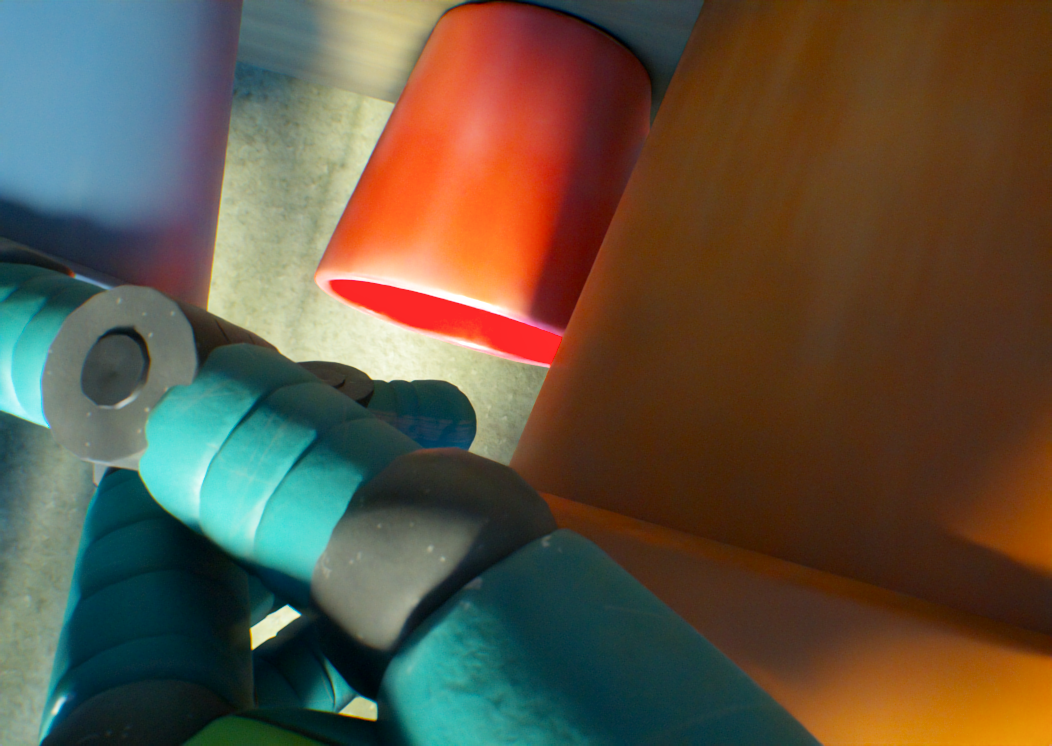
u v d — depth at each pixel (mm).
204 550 95
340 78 395
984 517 136
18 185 180
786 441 147
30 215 181
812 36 174
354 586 74
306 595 79
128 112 198
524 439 203
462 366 407
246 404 84
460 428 137
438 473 77
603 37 293
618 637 68
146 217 204
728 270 165
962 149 153
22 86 181
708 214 174
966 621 129
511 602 69
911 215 152
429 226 270
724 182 174
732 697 67
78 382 89
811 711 130
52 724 79
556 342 357
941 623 128
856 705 129
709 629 138
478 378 406
